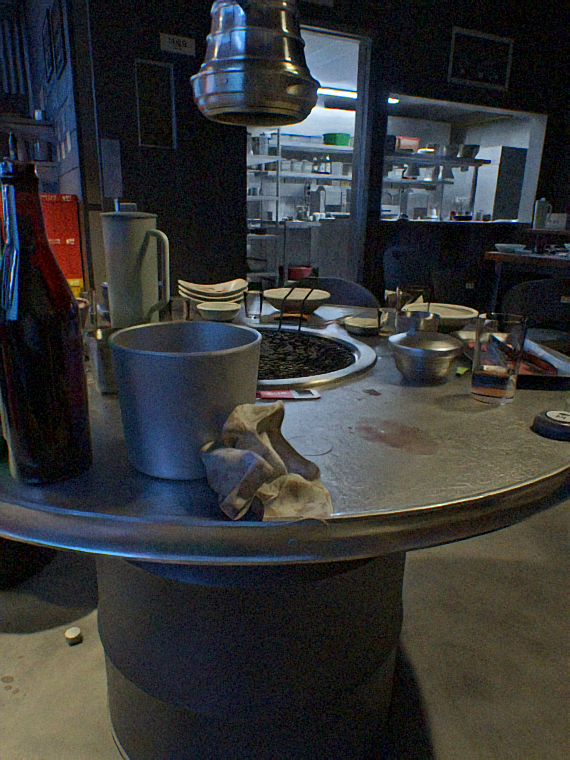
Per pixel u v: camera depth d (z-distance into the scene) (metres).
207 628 0.770
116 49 2.880
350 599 0.806
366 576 0.816
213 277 3.512
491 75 4.109
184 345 0.577
